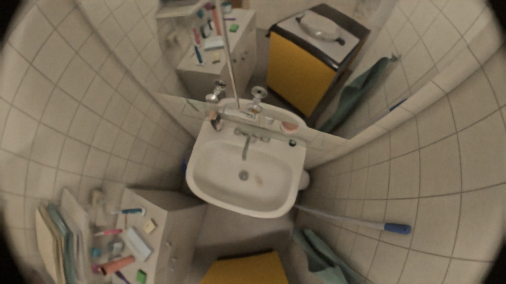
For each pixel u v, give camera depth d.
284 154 0.837
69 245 0.208
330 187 0.958
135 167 0.857
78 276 0.188
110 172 0.642
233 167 0.960
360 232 0.496
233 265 1.109
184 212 0.962
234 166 0.962
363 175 0.627
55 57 0.211
